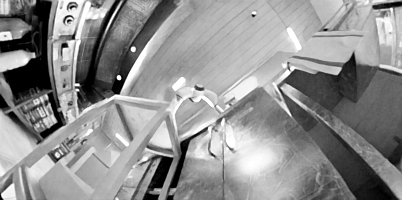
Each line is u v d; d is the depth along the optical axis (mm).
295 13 1762
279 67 1572
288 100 489
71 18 330
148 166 767
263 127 321
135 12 1355
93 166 683
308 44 361
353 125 270
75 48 502
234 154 319
